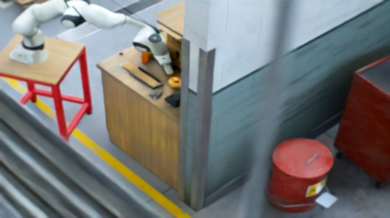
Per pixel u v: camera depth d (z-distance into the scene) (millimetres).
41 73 4246
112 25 3906
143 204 1087
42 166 1194
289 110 4298
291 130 4516
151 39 3917
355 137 4398
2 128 1256
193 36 3285
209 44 3251
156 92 4022
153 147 4346
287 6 352
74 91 5126
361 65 4596
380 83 4059
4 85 5152
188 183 4211
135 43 3975
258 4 3305
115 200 1146
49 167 1193
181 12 3616
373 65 4148
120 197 1142
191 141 3883
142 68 4168
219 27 3215
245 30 3378
